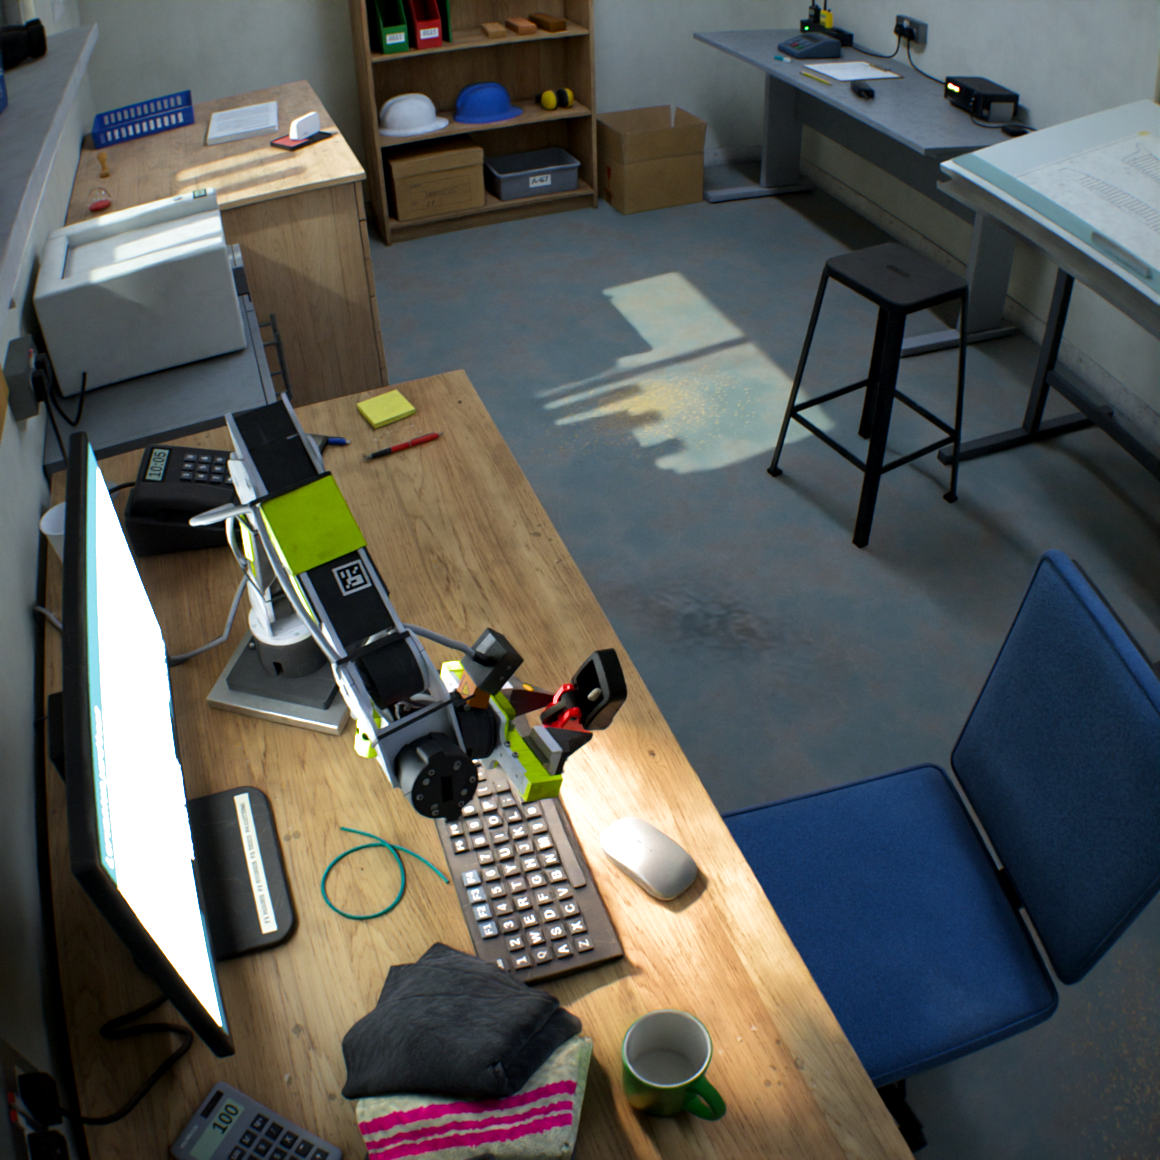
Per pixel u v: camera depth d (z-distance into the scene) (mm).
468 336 3402
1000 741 1316
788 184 4287
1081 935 1129
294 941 1017
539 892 1040
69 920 1023
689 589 2462
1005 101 2923
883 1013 1182
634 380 3162
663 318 3456
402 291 3676
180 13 3327
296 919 1037
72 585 804
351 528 890
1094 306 3002
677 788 1156
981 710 1366
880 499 2696
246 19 3447
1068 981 1160
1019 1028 1160
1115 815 1070
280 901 1041
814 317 2438
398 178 3836
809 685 2222
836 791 1475
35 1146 657
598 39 4004
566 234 4003
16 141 676
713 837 1104
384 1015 901
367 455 1656
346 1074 903
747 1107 866
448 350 3337
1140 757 1017
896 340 2235
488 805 1123
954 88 2999
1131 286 1840
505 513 1533
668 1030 883
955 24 3140
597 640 1334
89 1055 899
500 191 4045
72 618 774
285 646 1217
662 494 2736
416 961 1000
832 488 2736
